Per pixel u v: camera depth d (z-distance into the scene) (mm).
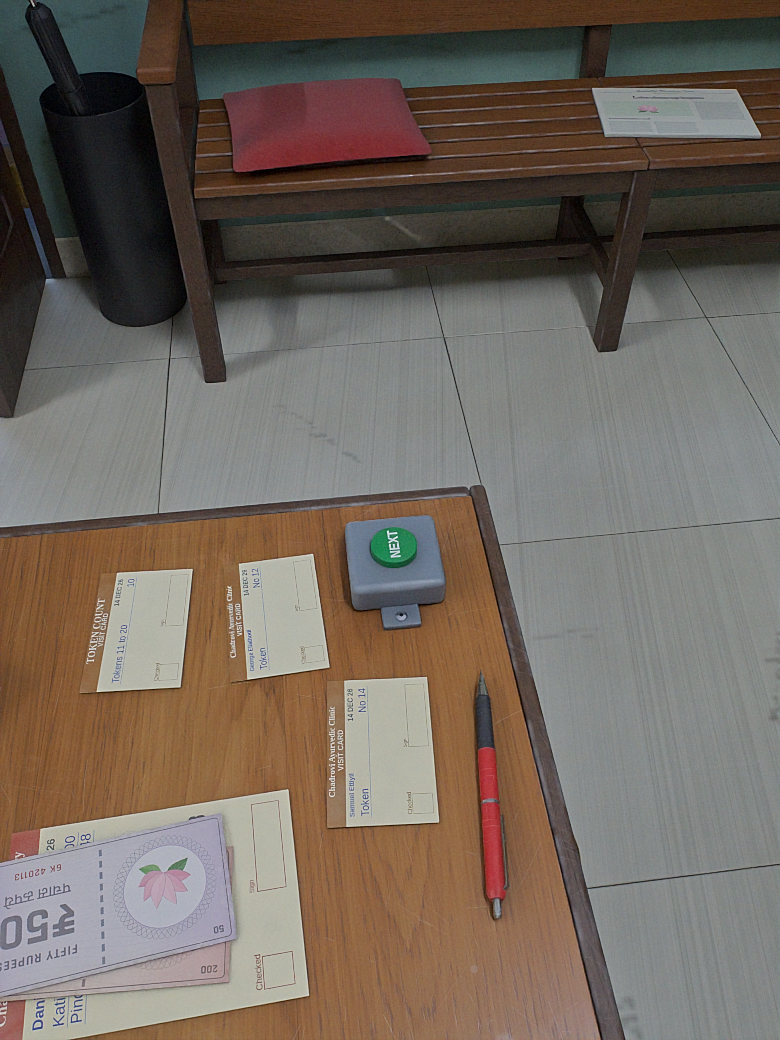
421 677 542
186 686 541
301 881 464
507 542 1603
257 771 504
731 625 1482
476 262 1970
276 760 508
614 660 1439
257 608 576
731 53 1944
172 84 1442
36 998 425
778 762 1321
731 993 1116
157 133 1490
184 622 570
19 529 624
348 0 1707
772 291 2106
